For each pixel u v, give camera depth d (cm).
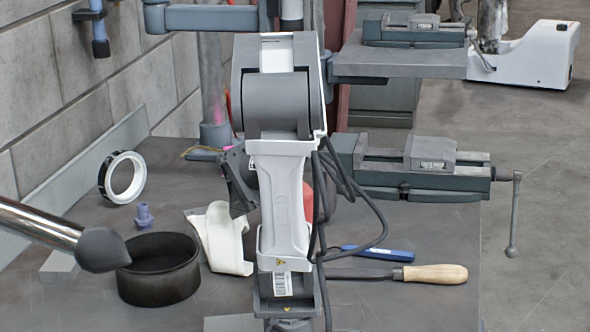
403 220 138.9
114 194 153.1
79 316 114.3
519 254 298.8
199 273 120.2
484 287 278.3
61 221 41.6
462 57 192.0
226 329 107.4
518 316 261.2
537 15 671.1
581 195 344.3
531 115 441.1
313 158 81.2
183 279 115.9
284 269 93.6
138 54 194.3
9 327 112.3
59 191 143.4
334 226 137.6
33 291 121.0
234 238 125.4
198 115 240.0
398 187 147.7
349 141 152.8
